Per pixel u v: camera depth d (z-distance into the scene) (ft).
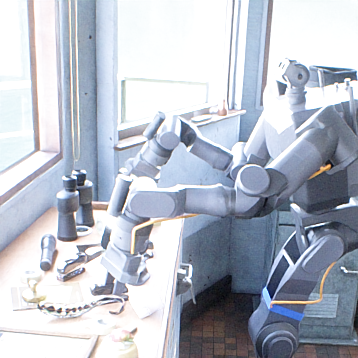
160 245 6.861
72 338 5.113
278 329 7.170
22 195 6.716
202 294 11.866
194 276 11.577
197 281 11.718
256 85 11.258
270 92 7.011
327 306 11.190
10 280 5.901
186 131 7.510
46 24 7.060
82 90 7.974
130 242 5.385
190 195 5.345
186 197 5.339
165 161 7.597
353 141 5.768
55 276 6.044
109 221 6.044
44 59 7.214
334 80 10.107
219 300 12.473
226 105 10.358
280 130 6.178
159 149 7.401
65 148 7.760
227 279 12.535
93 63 8.013
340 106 6.137
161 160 7.515
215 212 5.410
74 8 7.499
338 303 11.196
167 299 5.645
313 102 6.294
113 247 5.492
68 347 4.997
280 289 7.029
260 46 10.967
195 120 9.800
